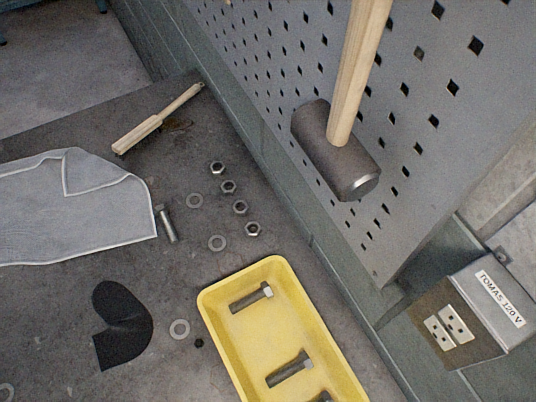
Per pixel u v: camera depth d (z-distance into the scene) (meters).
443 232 0.425
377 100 0.399
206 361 0.753
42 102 1.987
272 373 0.741
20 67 2.091
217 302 0.793
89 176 0.919
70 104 1.985
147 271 0.830
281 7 0.492
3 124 1.923
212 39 0.795
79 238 0.858
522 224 0.328
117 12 2.148
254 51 0.628
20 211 0.881
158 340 0.768
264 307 0.796
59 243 0.853
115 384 0.732
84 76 2.070
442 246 0.437
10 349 0.756
